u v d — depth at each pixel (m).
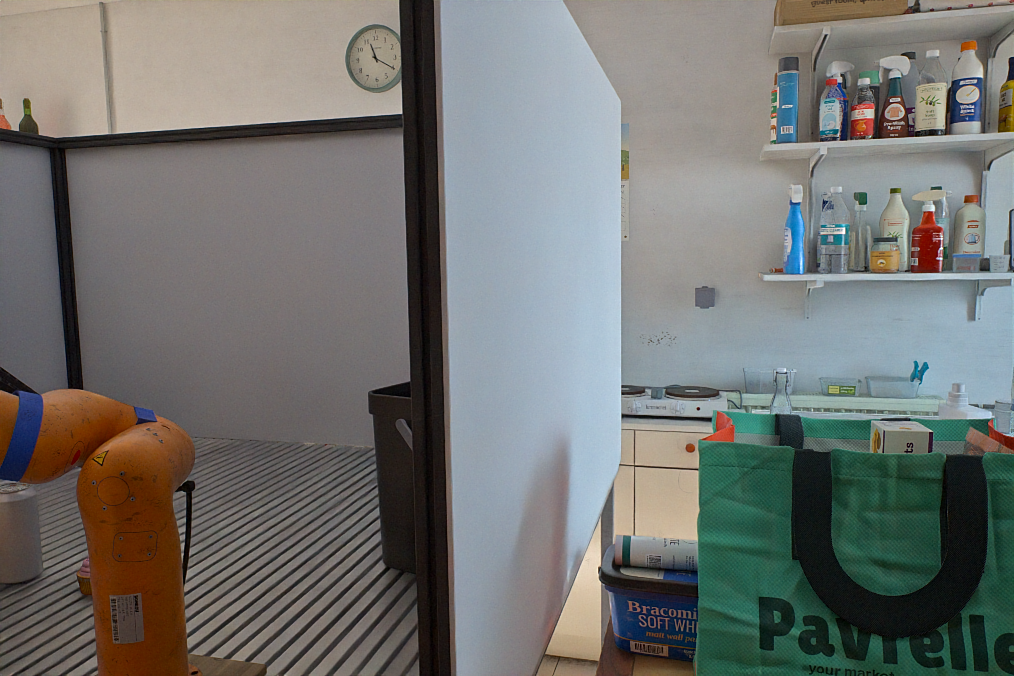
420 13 0.611
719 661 0.929
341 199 2.047
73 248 2.291
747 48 2.587
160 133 2.136
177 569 0.871
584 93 1.295
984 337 2.489
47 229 2.238
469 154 0.676
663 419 2.474
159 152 2.178
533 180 0.925
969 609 0.874
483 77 0.715
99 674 0.853
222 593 1.196
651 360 2.785
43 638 1.061
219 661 0.966
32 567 1.246
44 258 2.229
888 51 2.475
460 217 0.653
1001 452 0.911
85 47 3.290
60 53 3.328
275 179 2.092
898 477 0.900
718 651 0.928
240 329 2.171
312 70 3.020
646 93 2.690
